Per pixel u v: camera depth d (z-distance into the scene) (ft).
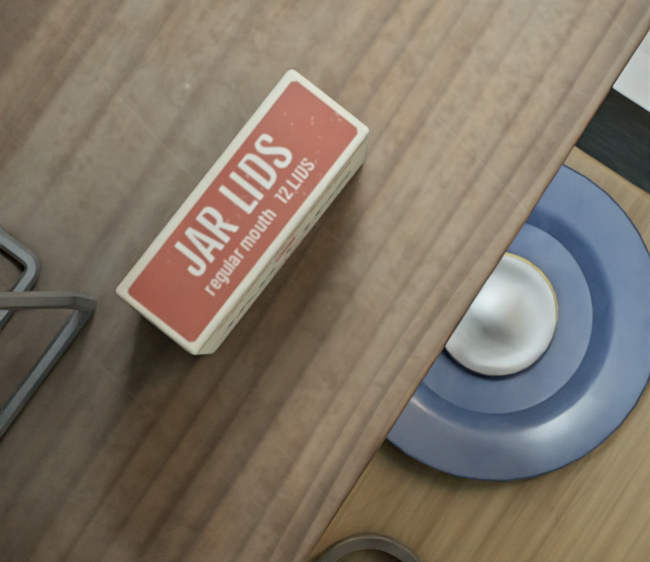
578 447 3.466
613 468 3.520
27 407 1.888
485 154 1.896
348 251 1.892
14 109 1.898
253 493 1.884
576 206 3.485
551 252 3.518
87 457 1.886
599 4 1.901
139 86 1.898
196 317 1.634
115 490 1.885
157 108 1.898
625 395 3.470
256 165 1.639
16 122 1.897
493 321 3.482
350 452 1.886
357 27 1.900
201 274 1.636
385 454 3.522
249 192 1.638
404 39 1.900
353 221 1.894
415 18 1.900
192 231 1.637
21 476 1.885
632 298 3.479
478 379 3.510
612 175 3.541
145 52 1.900
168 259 1.636
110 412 1.887
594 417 3.471
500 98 1.898
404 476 3.520
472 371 3.511
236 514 1.884
